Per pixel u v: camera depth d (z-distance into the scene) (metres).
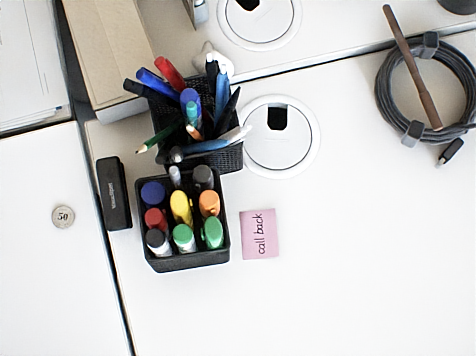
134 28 0.784
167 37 0.842
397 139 0.835
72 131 0.835
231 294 0.794
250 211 0.813
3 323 0.785
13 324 0.785
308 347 0.782
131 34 0.783
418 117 0.841
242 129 0.713
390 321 0.789
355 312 0.791
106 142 0.830
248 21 0.847
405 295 0.795
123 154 0.827
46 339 0.782
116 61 0.776
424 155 0.831
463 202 0.819
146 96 0.723
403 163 0.828
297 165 0.825
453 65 0.844
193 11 0.796
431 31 0.825
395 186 0.822
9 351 0.778
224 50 0.839
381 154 0.831
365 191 0.821
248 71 0.834
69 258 0.802
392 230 0.811
